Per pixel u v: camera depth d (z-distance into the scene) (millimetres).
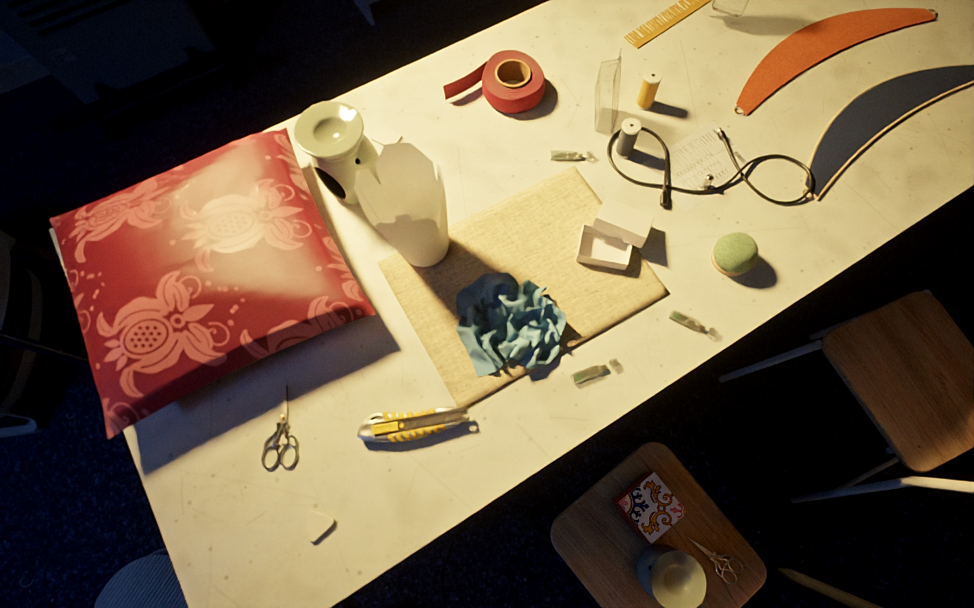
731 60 799
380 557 557
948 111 768
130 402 546
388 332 644
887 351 984
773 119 761
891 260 1564
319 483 583
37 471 1341
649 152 740
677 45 809
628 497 809
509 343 621
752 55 803
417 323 647
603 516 880
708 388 1426
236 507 573
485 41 810
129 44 1534
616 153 735
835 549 1288
